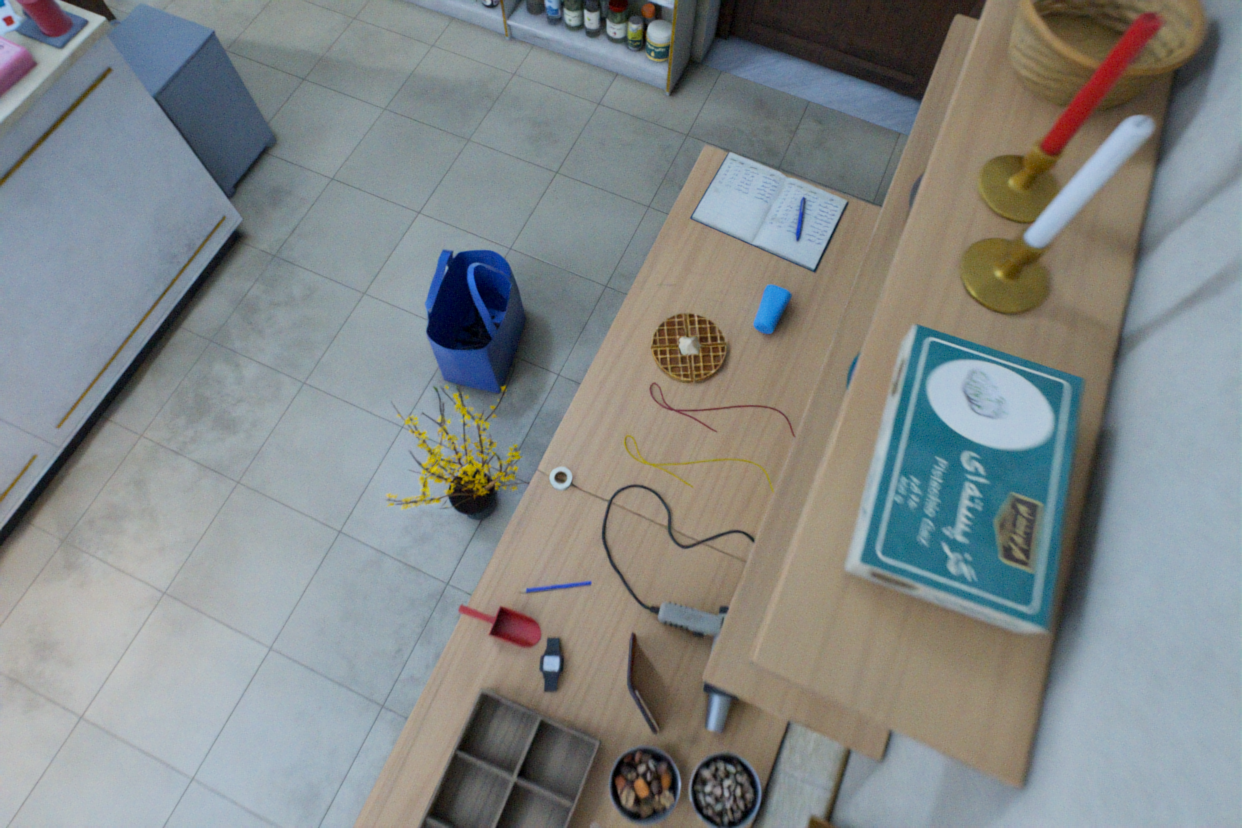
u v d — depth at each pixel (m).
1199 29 0.771
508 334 2.394
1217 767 0.408
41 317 2.064
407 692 2.145
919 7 2.696
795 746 1.282
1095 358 0.712
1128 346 0.705
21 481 2.215
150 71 2.349
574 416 1.611
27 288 1.992
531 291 2.654
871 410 0.688
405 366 2.536
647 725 1.380
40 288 2.027
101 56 1.928
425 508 2.351
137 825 2.006
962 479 0.616
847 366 1.062
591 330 2.598
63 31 1.834
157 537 2.303
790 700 0.892
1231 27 0.769
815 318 1.711
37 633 2.190
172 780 2.048
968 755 0.578
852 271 1.761
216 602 2.232
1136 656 0.511
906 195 1.178
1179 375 0.601
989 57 0.859
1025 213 0.766
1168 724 0.456
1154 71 0.751
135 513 2.331
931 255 0.753
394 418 2.464
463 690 1.398
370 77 3.028
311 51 3.079
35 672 2.149
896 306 0.730
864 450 0.673
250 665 2.165
